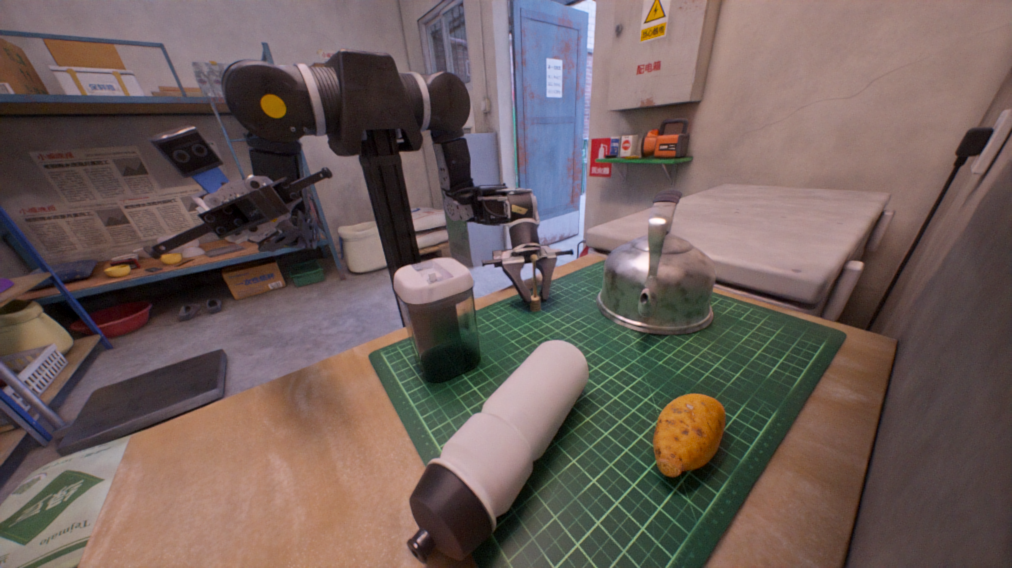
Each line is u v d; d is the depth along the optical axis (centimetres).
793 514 25.9
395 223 63.8
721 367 41.6
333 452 33.8
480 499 22.3
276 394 42.5
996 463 13.2
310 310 237.0
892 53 101.2
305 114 48.3
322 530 26.9
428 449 33.1
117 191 245.3
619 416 35.4
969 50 90.9
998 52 87.7
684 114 152.6
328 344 194.0
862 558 21.2
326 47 295.4
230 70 42.2
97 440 130.8
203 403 149.7
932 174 102.6
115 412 140.9
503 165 274.6
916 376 29.8
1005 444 13.3
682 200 115.2
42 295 189.3
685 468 27.2
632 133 175.5
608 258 55.2
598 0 166.7
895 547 17.8
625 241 80.3
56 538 92.6
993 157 44.4
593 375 41.7
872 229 96.5
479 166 265.2
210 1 243.7
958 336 24.6
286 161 50.3
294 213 56.9
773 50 121.9
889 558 17.8
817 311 59.4
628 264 49.8
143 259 246.6
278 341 200.6
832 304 66.0
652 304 45.7
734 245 69.5
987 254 27.7
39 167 220.3
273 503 29.3
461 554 21.5
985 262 27.1
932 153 101.4
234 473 32.3
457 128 65.2
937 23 93.4
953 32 91.9
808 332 47.2
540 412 28.7
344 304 242.7
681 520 25.7
